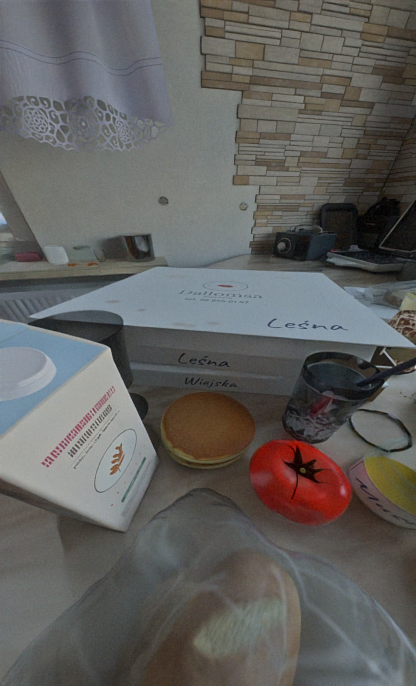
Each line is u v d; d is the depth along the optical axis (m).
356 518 0.197
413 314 0.340
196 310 0.326
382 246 1.103
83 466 0.115
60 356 0.107
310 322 0.289
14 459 0.078
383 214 1.141
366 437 0.265
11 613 0.151
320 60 0.811
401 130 1.010
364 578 0.165
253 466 0.195
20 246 1.115
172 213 1.058
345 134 0.974
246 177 1.009
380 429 0.275
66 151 0.844
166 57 0.741
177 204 1.037
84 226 1.022
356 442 0.260
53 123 0.728
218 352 0.282
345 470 0.232
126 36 0.652
